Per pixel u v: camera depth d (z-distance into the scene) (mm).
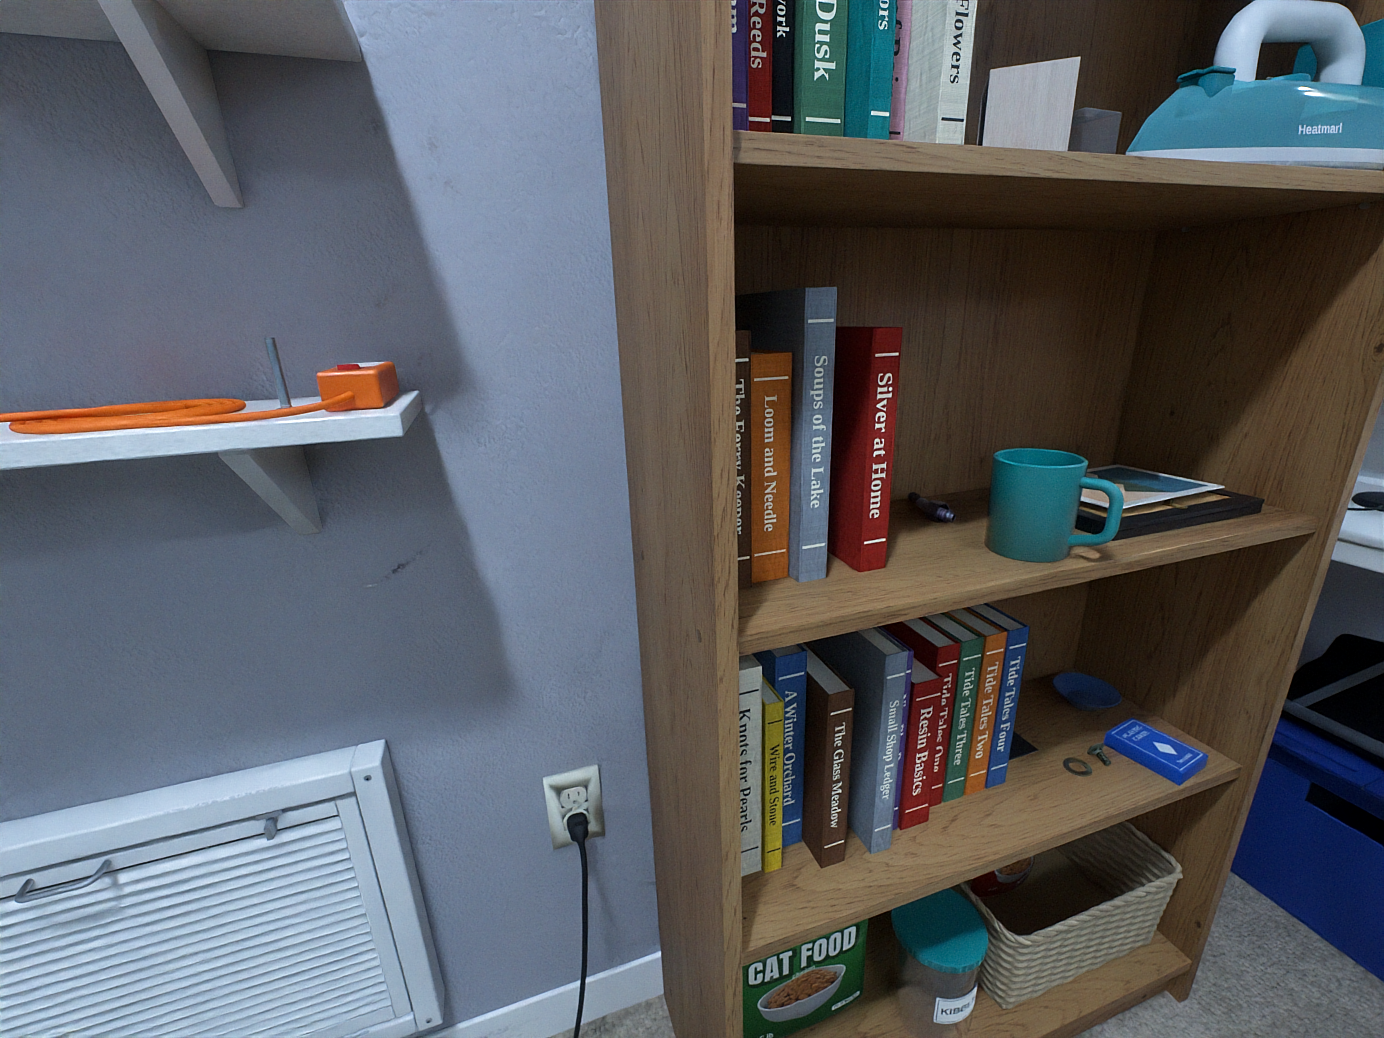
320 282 547
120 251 497
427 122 538
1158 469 841
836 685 613
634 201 504
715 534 424
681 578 520
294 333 551
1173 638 852
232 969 670
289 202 523
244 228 518
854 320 698
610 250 618
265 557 597
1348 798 943
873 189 461
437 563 653
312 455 585
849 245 670
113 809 599
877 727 630
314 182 524
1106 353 837
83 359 509
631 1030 905
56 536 538
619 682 770
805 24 436
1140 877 930
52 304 493
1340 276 639
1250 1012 901
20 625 549
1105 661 957
